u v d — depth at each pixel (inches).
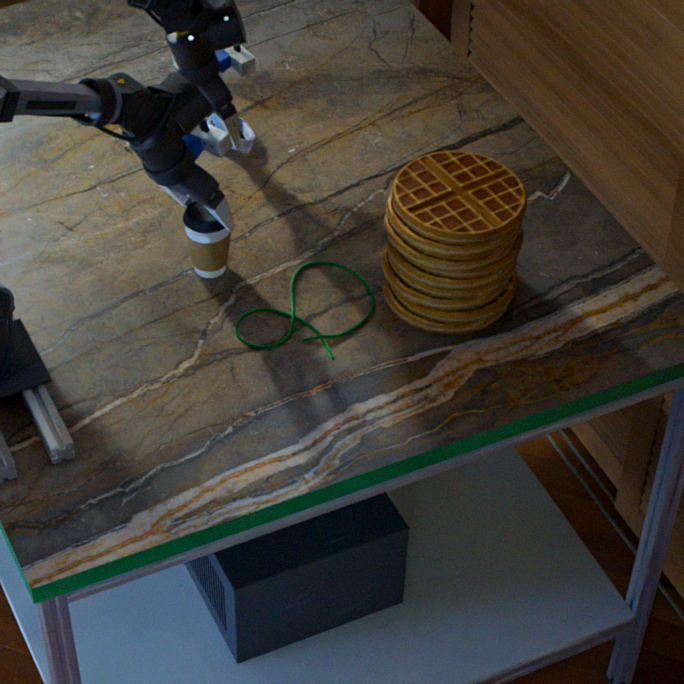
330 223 93.42
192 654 103.62
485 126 98.71
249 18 107.45
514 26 111.80
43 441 83.29
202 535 80.00
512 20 111.99
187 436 83.53
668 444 92.51
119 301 90.15
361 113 100.01
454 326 86.67
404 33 105.56
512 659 101.99
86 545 79.42
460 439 82.45
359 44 104.91
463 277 84.45
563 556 106.86
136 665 103.32
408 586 106.04
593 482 122.56
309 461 82.04
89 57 105.43
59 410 85.17
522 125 98.66
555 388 84.36
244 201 95.04
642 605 103.02
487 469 111.94
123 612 105.98
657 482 95.14
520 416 83.24
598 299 88.47
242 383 85.68
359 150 97.63
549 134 113.19
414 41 104.91
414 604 105.11
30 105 75.17
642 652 112.56
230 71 103.54
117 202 95.60
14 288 91.32
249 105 101.06
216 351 87.27
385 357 86.36
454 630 103.65
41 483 82.07
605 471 122.52
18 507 81.17
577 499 121.59
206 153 98.13
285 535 99.72
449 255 82.33
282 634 102.50
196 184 84.05
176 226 93.92
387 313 88.47
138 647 104.18
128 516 80.42
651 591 102.22
